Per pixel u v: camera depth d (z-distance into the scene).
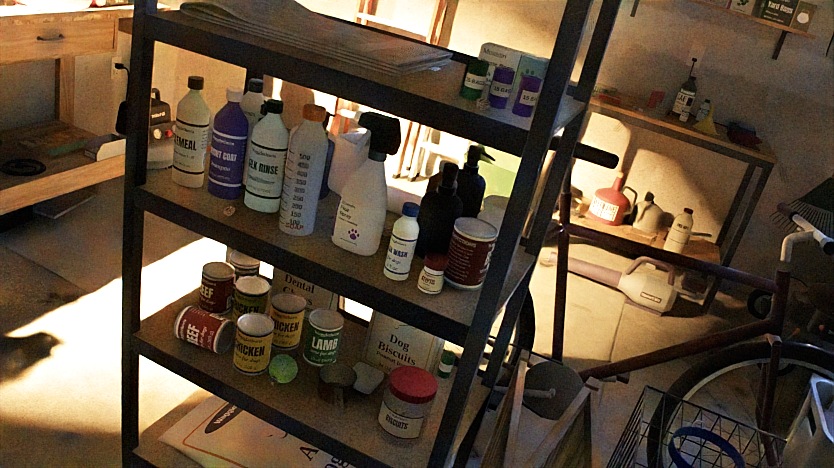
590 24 3.467
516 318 1.415
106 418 1.758
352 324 1.613
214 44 1.059
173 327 1.440
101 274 2.382
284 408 1.288
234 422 1.554
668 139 3.500
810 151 3.231
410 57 1.104
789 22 2.951
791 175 3.305
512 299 1.404
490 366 1.479
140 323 1.424
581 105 1.181
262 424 1.543
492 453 1.389
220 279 1.471
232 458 1.459
